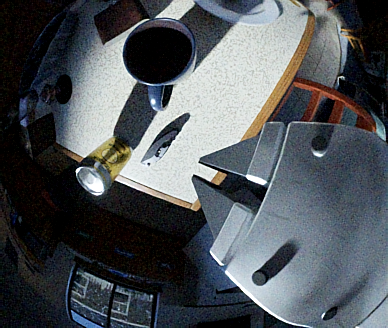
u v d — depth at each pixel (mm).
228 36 162
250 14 121
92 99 223
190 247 1503
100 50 168
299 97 809
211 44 172
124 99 227
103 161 187
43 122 203
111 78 203
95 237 1234
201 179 110
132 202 1513
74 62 171
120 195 1461
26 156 1163
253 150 68
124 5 101
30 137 165
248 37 158
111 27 128
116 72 197
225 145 273
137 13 118
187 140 271
